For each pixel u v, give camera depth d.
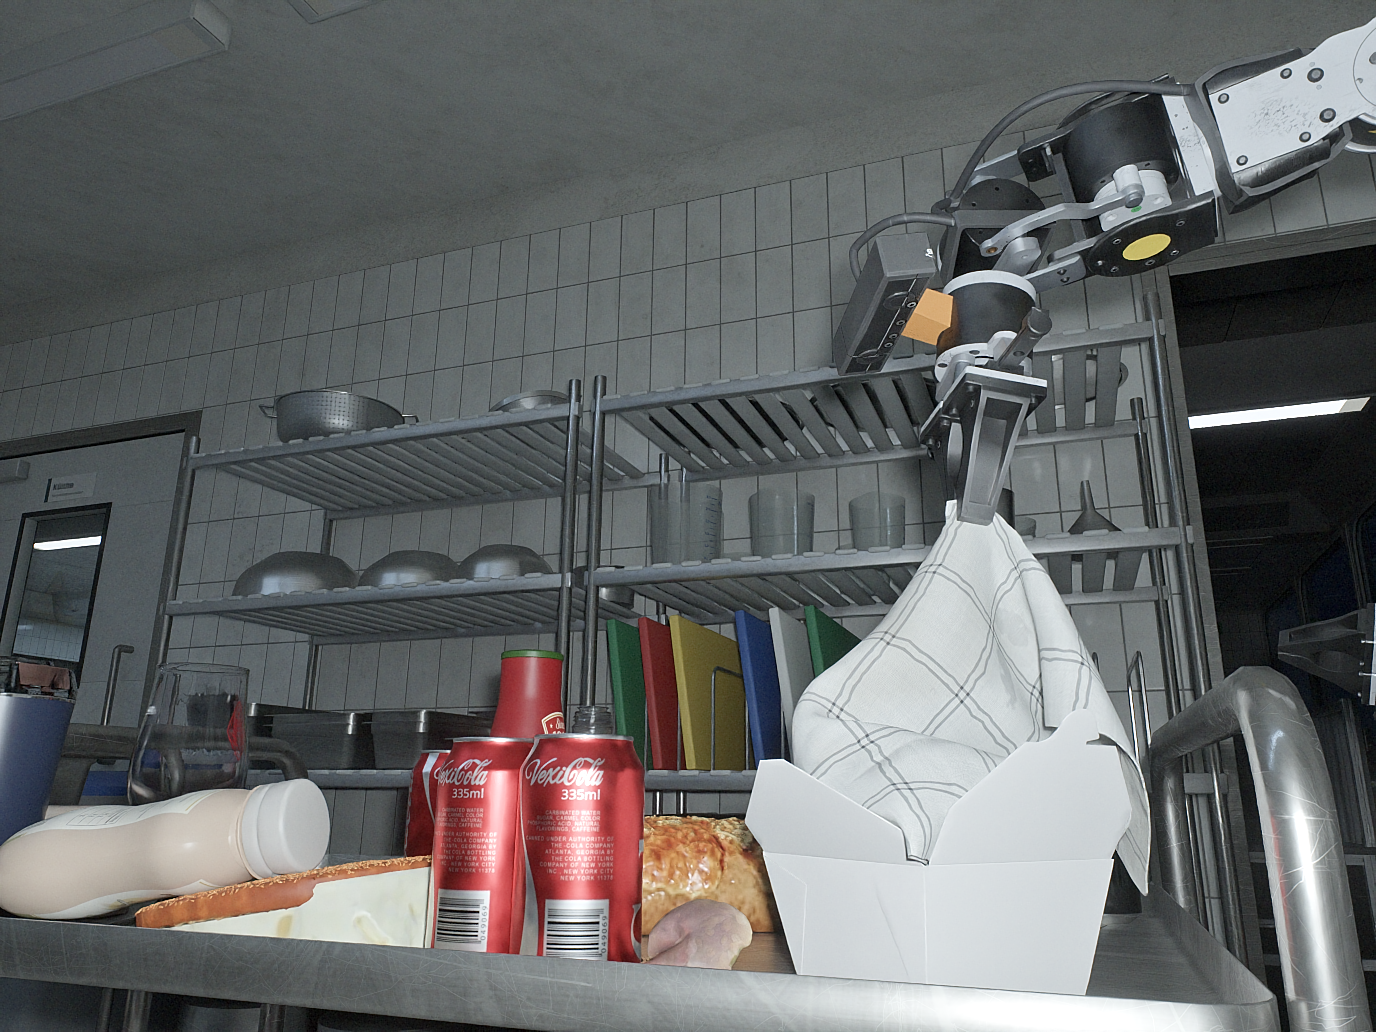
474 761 0.503
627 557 2.641
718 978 0.394
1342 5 2.351
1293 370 5.324
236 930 0.519
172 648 3.133
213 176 3.068
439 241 3.183
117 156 2.975
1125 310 2.343
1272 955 4.594
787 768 0.458
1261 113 0.525
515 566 2.165
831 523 2.463
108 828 0.547
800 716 0.509
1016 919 0.449
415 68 2.601
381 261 3.251
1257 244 2.270
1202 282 2.349
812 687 0.522
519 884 0.460
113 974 0.495
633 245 2.905
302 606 2.278
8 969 0.520
